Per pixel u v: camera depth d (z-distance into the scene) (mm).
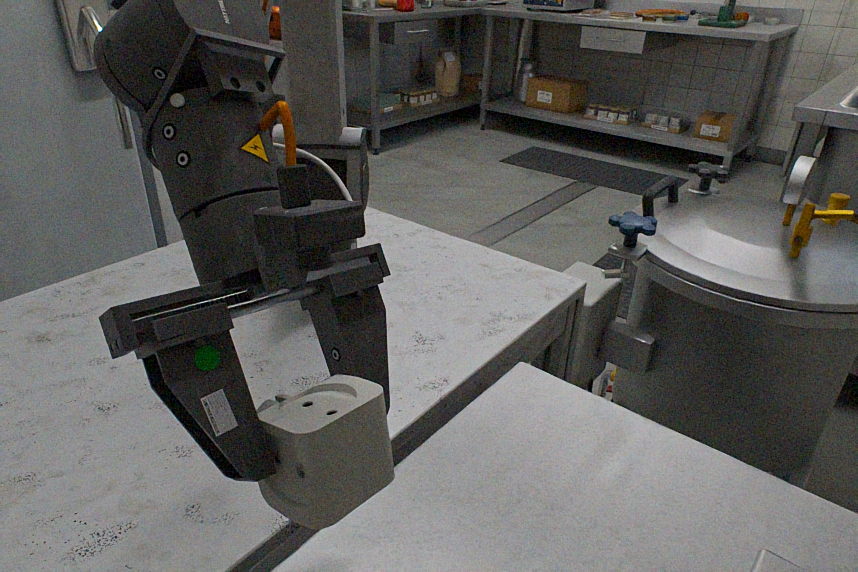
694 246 1124
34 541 399
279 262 288
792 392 1112
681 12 4050
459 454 489
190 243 300
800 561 412
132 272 726
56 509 422
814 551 419
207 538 404
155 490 438
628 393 1325
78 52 1201
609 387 1801
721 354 1112
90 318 635
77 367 562
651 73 4451
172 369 270
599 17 3966
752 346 1080
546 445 501
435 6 4403
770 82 3936
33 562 386
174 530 409
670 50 4316
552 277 744
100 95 1284
